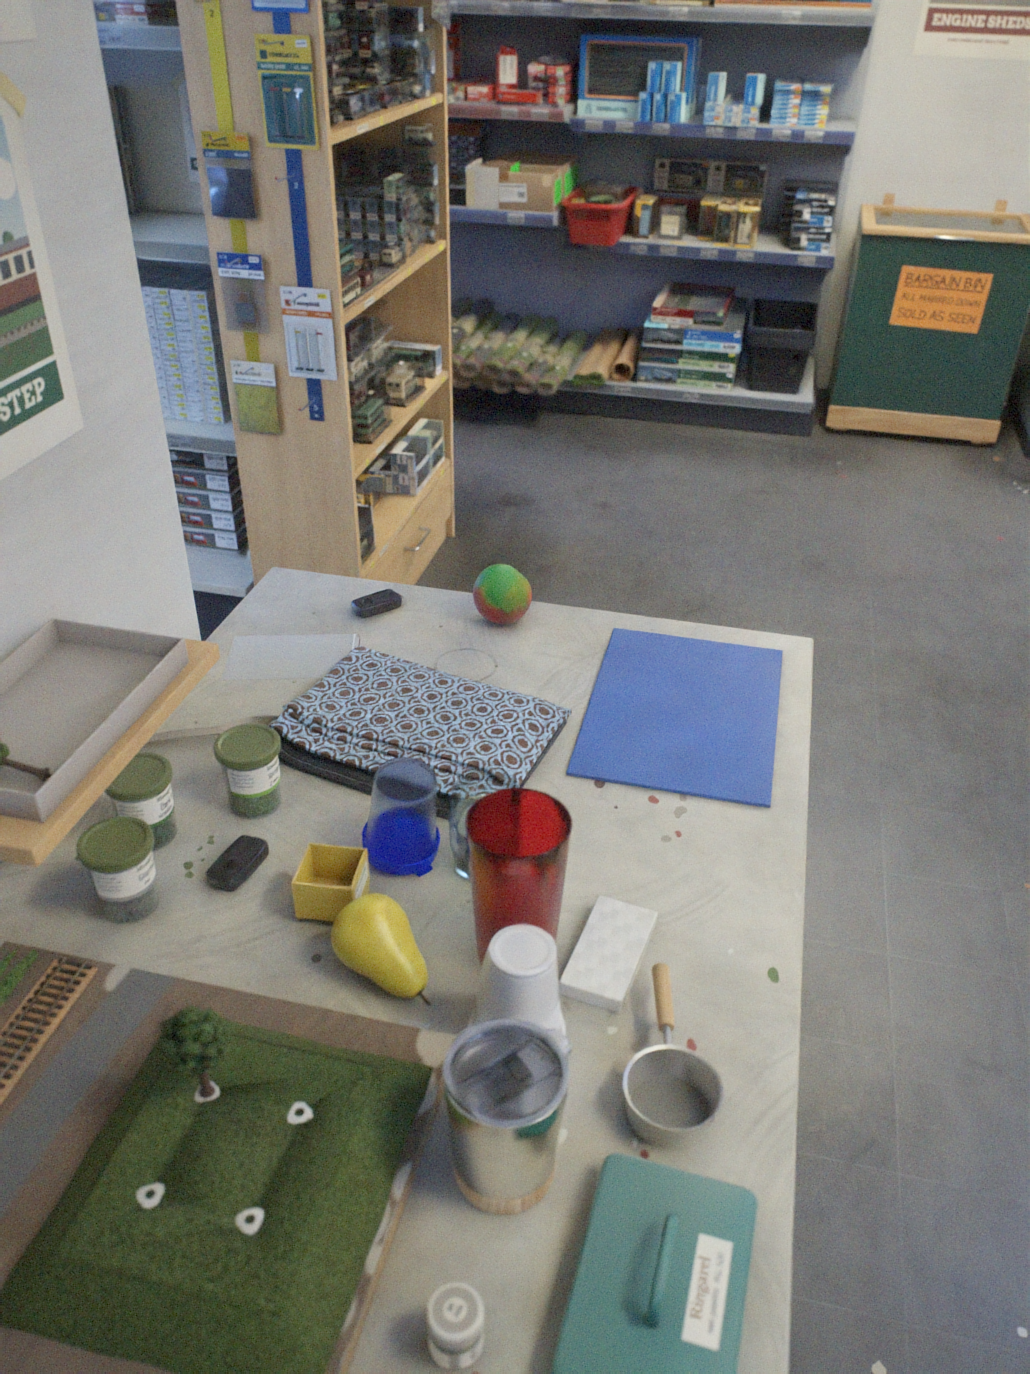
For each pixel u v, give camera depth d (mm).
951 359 3956
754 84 3773
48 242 999
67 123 1000
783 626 3005
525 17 4121
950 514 3618
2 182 927
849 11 3568
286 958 956
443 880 1039
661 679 1320
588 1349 669
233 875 1019
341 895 963
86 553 1126
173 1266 677
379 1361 686
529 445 4059
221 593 2791
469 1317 668
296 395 2418
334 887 959
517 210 3979
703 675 1329
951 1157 1691
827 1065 1827
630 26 4057
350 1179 735
